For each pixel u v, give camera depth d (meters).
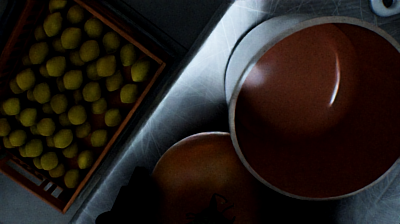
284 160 0.184
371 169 0.146
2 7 0.800
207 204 0.183
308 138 0.209
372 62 0.163
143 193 0.189
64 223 1.429
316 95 0.207
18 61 0.996
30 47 1.000
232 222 0.177
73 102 1.043
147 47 0.842
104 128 1.058
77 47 0.978
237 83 0.134
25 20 0.873
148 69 0.865
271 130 0.217
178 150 0.190
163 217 0.192
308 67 0.202
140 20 1.080
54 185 1.119
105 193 0.259
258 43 0.140
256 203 0.178
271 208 0.188
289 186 0.154
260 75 0.208
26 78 0.934
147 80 0.980
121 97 0.961
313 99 0.208
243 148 0.159
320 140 0.200
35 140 1.023
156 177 0.193
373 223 0.233
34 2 0.854
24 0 0.831
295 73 0.205
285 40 0.199
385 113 0.155
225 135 0.191
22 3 0.832
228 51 0.207
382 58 0.146
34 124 1.002
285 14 0.178
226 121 0.223
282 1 0.192
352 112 0.192
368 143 0.161
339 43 0.192
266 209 0.183
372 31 0.121
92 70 0.935
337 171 0.162
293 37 0.197
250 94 0.213
